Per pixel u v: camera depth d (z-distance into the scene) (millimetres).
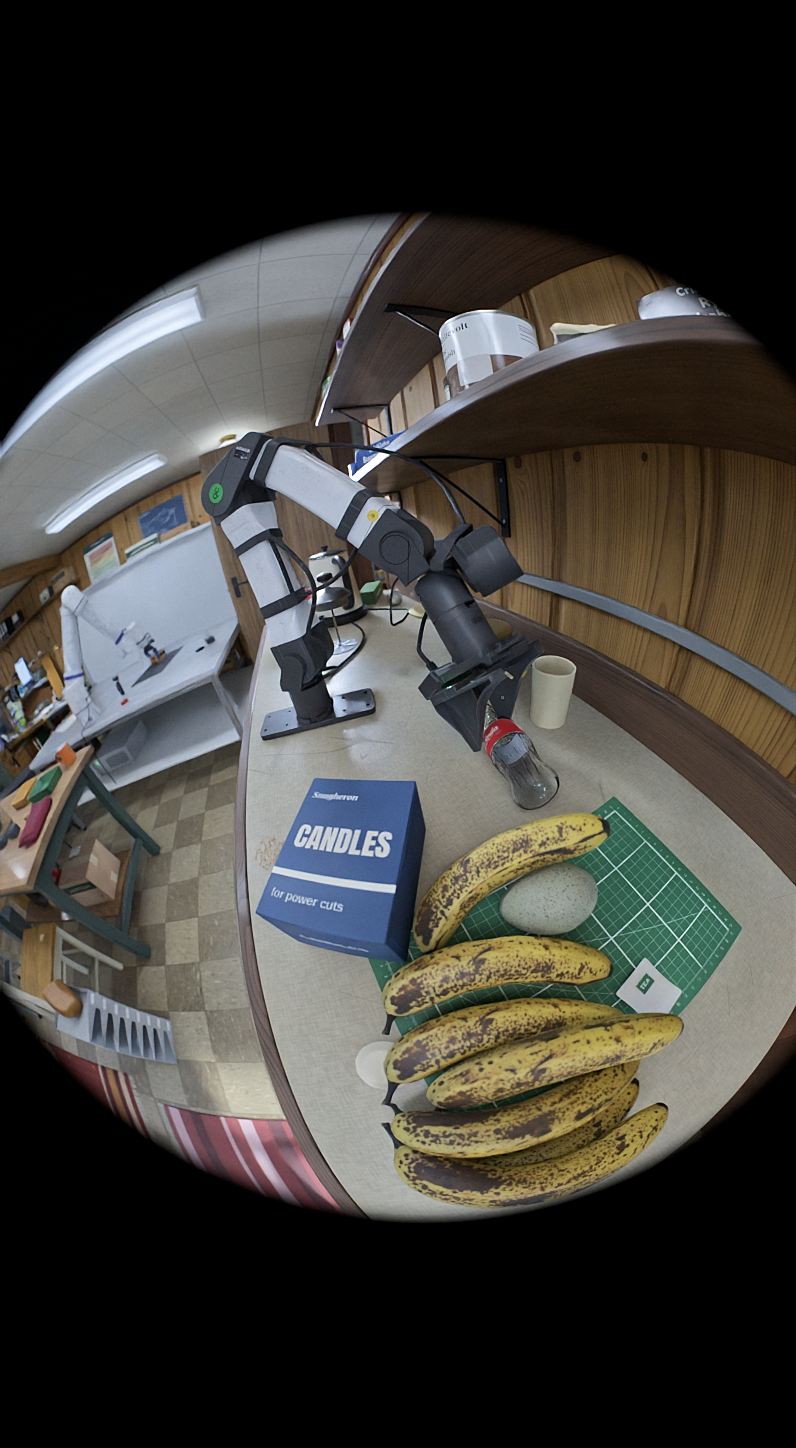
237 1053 489
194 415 877
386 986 162
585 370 83
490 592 315
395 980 162
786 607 132
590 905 175
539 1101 67
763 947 104
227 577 1659
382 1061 123
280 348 600
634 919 188
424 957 172
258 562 328
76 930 662
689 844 228
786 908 115
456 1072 95
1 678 1237
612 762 342
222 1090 328
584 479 295
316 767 402
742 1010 69
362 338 259
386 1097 94
